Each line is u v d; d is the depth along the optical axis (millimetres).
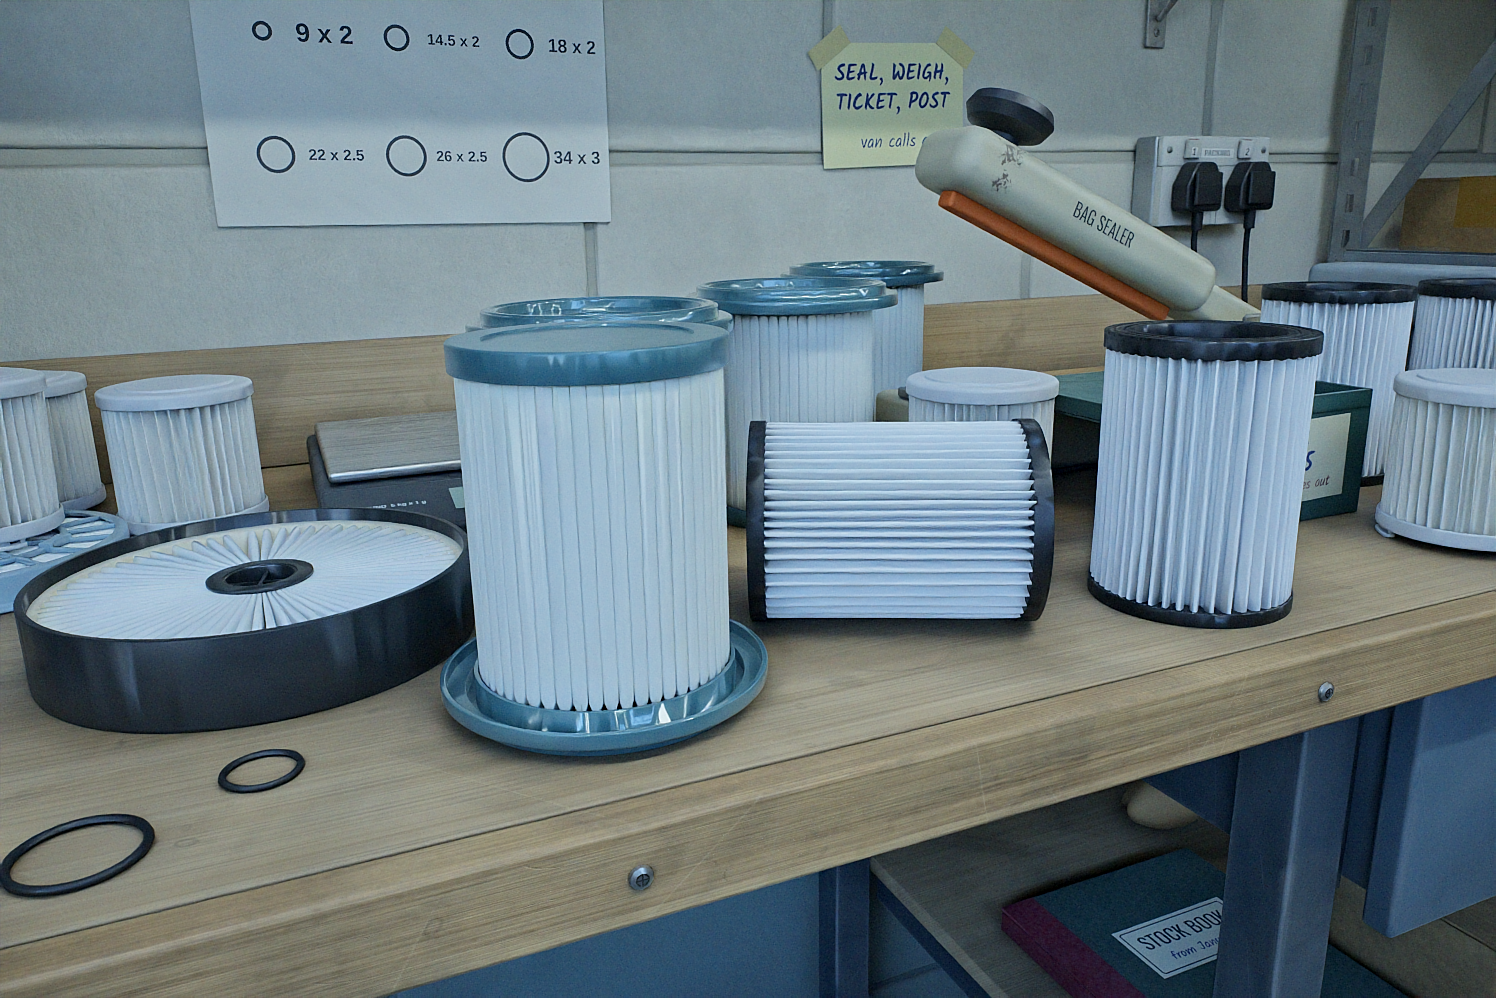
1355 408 617
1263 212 1132
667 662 375
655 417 353
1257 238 1192
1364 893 878
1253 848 569
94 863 313
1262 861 565
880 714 396
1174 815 1078
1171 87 1099
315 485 667
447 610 451
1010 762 384
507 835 323
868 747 372
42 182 733
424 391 839
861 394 621
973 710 397
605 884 328
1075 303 1075
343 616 404
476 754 372
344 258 821
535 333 401
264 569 483
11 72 713
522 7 828
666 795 344
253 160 779
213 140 766
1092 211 703
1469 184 1138
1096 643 455
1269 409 450
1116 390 480
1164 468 462
